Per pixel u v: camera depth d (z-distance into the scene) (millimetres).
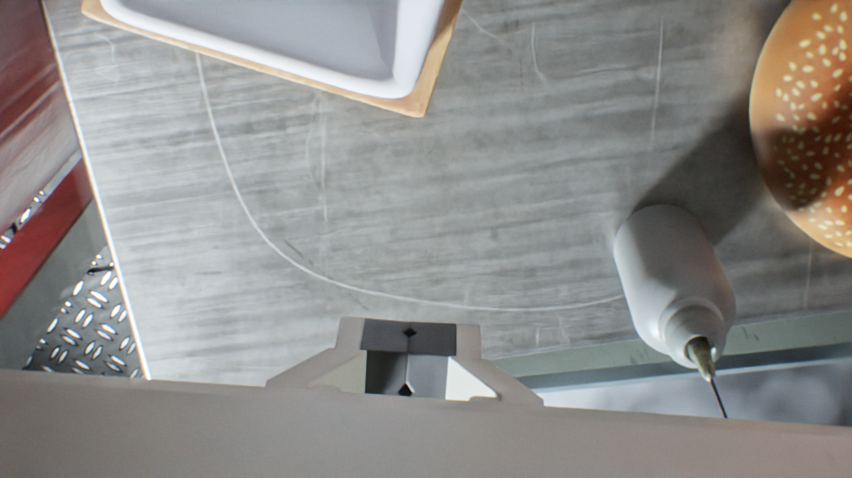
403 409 205
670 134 381
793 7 346
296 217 394
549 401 566
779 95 346
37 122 502
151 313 408
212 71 377
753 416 566
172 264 402
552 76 375
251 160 388
